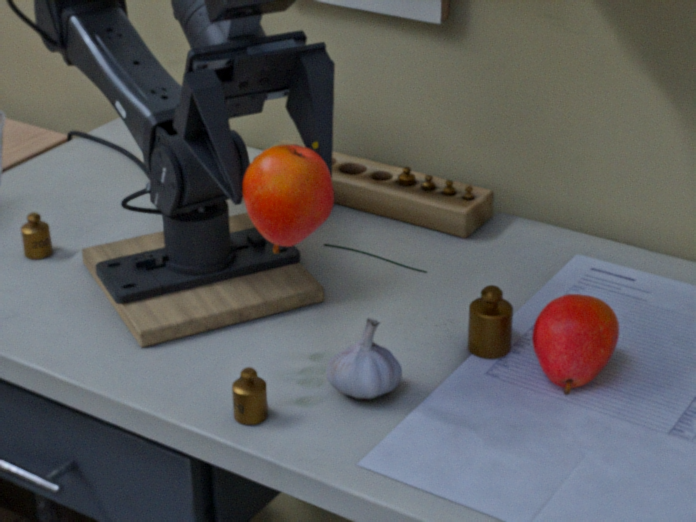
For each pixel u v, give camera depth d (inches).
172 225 50.16
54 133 69.88
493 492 40.72
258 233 52.94
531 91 55.53
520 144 56.86
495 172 58.13
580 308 44.87
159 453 47.25
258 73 43.14
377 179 58.70
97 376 46.61
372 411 44.61
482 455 42.37
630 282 52.13
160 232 54.74
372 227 56.54
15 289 52.08
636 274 52.70
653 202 54.53
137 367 47.10
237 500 49.95
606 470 41.64
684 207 53.86
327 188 41.86
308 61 42.96
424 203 55.86
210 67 42.41
